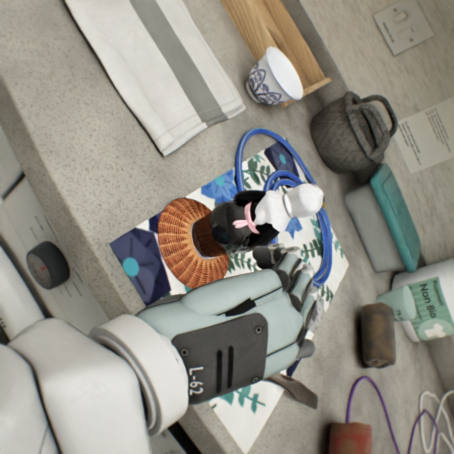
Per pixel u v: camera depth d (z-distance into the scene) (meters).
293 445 0.373
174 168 0.372
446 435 0.787
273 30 0.671
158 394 0.115
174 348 0.131
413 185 0.735
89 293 0.372
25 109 0.267
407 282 0.701
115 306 0.295
